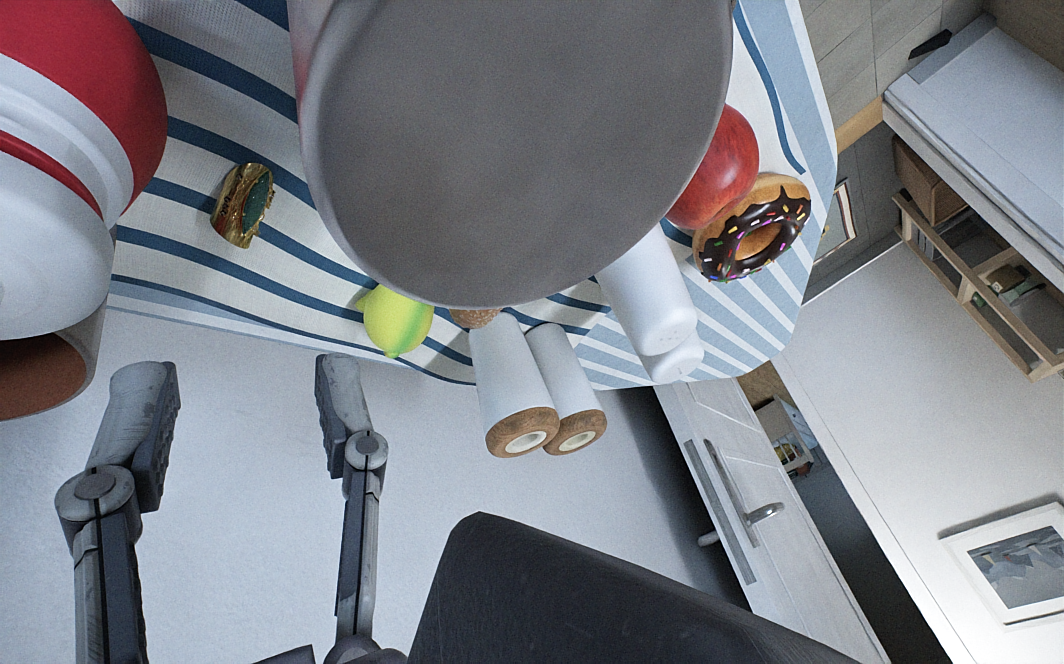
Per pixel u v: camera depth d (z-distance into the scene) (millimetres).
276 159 236
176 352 428
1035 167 1479
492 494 652
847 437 2687
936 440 2455
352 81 77
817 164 396
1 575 294
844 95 1709
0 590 291
